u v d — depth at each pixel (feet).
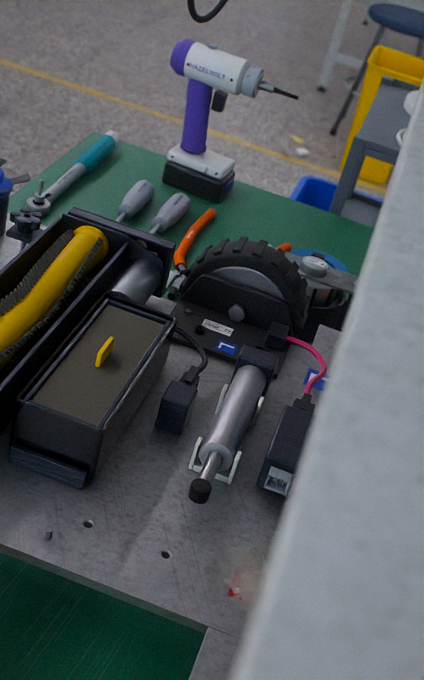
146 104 12.747
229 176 4.553
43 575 2.414
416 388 0.850
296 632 0.583
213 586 2.105
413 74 12.450
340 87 15.580
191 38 15.864
